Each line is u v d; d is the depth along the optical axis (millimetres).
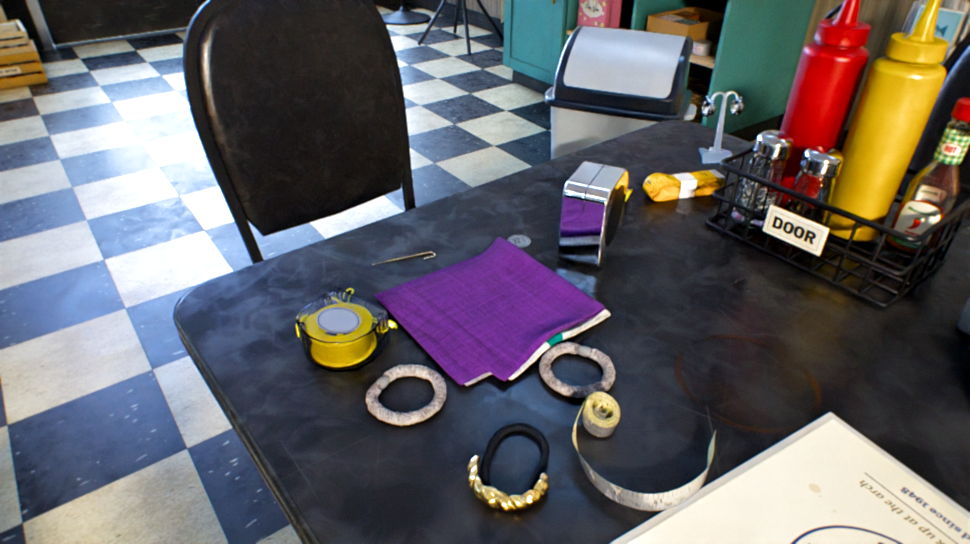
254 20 965
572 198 590
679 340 536
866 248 660
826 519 393
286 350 521
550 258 639
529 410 469
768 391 487
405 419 451
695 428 456
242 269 617
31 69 3293
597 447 441
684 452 438
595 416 439
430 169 2526
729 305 577
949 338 541
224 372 499
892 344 534
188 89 947
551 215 711
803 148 656
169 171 2490
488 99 3209
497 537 383
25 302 1787
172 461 1338
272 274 611
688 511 397
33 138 2747
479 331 529
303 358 513
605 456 434
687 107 1720
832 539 382
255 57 979
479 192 756
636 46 1728
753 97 2615
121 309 1764
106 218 2181
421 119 2973
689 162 832
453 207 725
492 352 508
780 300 584
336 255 640
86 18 3953
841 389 489
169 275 1902
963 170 1067
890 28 2386
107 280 1878
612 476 421
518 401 476
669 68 1676
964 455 438
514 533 386
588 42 1768
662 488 413
